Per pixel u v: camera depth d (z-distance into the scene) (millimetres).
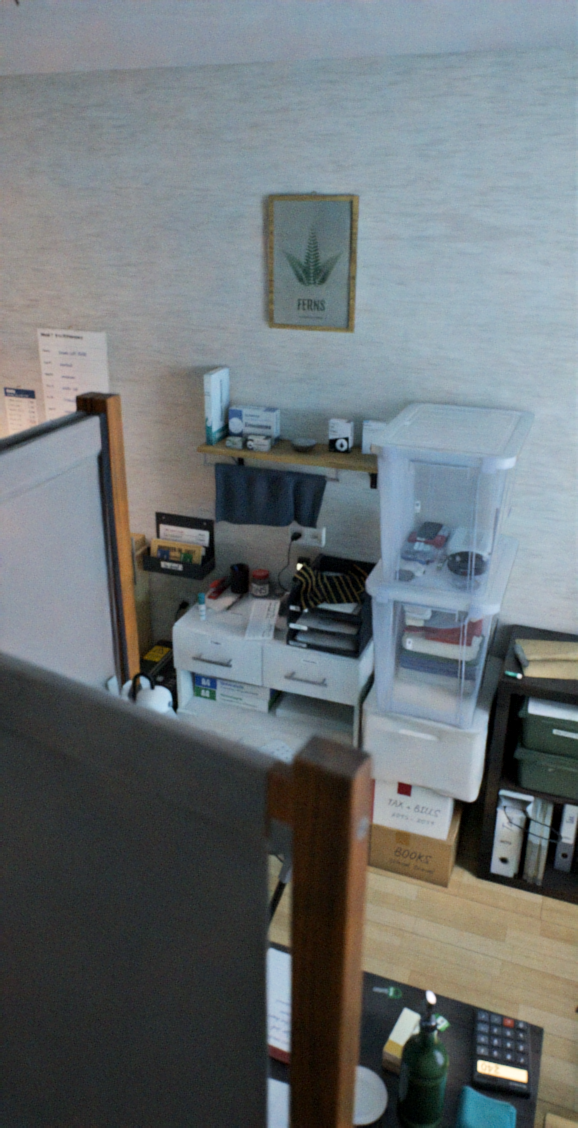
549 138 2413
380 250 2691
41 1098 900
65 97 2886
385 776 2780
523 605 2942
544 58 2349
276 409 2965
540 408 2686
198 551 3252
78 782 673
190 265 2939
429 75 2466
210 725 3087
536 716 2608
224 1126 727
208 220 2859
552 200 2466
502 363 2679
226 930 637
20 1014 861
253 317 2924
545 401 2673
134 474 3333
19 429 3454
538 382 2661
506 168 2479
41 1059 866
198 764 578
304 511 2909
